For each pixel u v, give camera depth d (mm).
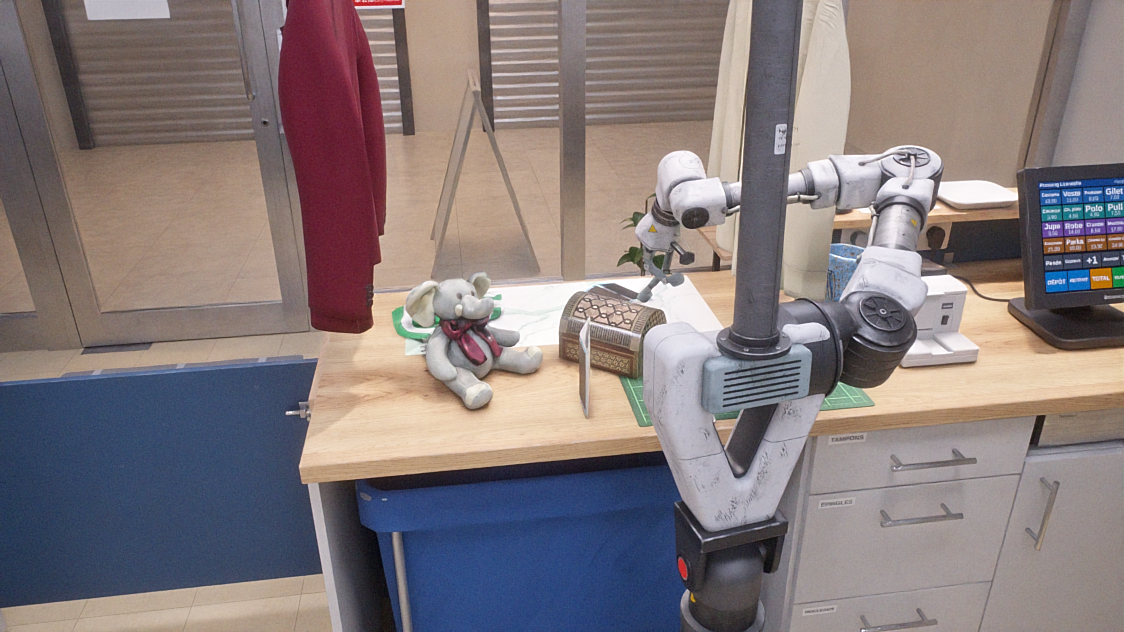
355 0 3357
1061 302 1715
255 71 3386
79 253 3594
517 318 1907
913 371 1670
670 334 1036
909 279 1153
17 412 1972
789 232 1636
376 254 1915
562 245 3951
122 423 2022
